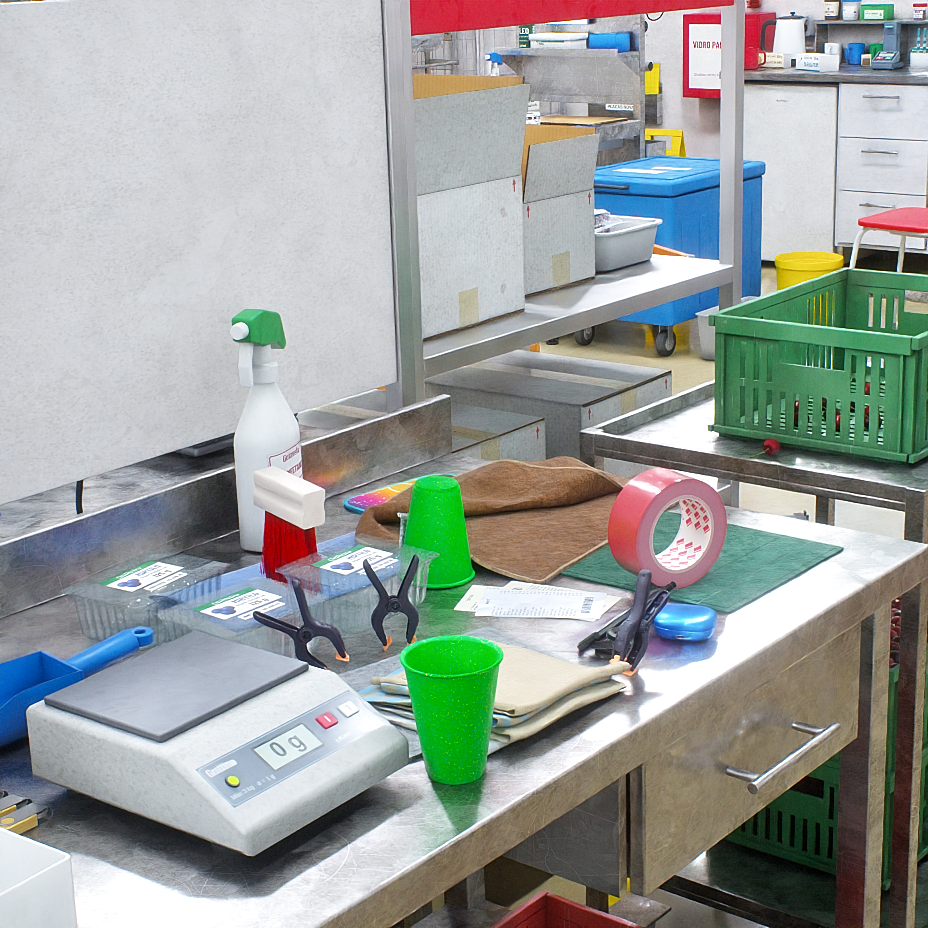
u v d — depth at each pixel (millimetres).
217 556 2044
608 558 1988
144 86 1984
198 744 1385
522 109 2706
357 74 2246
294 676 1501
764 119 8194
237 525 2125
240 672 1497
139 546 2009
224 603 1744
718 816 1738
